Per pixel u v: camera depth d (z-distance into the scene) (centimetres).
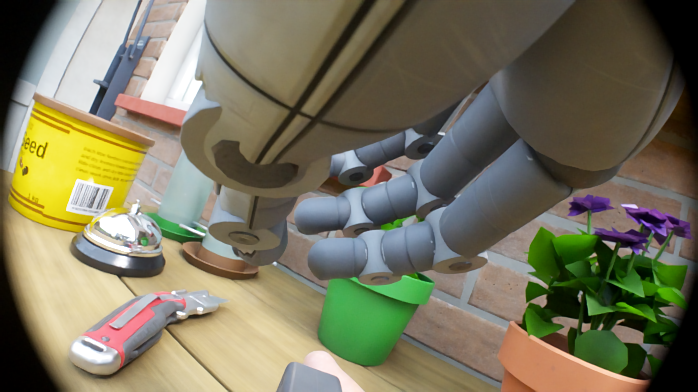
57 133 27.8
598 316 22.8
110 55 170.4
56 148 27.9
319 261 10.2
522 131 5.3
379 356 29.8
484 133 8.0
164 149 78.4
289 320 33.5
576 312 23.9
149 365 17.4
